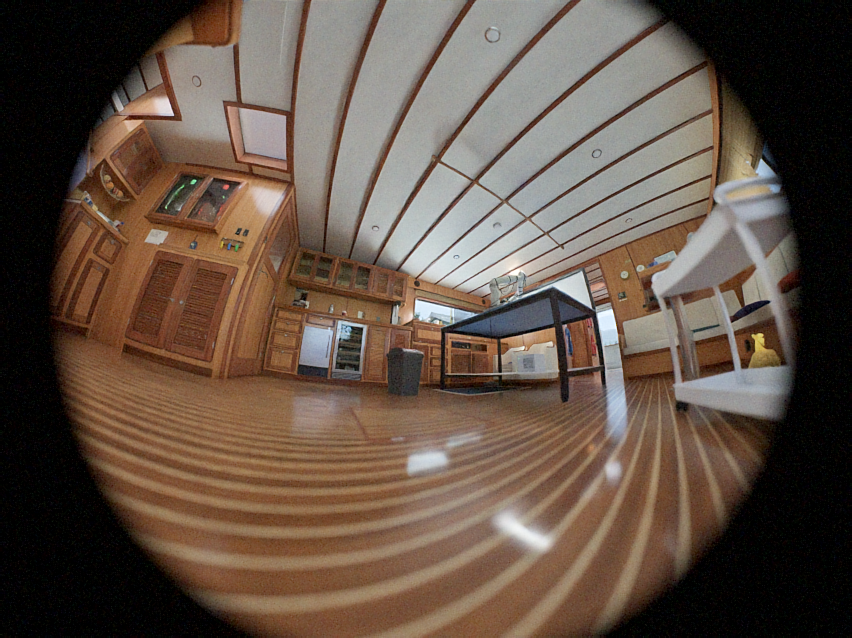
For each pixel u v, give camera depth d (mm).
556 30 394
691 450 156
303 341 2144
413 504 244
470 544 149
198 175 1019
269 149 1331
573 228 2120
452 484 312
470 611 56
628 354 1605
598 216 1818
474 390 2427
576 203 1732
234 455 251
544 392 1760
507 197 1845
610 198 1517
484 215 2152
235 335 1160
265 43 425
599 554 78
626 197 1420
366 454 439
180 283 841
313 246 2792
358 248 2884
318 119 1072
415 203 2040
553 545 118
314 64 667
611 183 1342
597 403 874
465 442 569
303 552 105
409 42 614
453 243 2719
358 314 3135
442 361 2669
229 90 611
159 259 751
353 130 1214
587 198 1623
